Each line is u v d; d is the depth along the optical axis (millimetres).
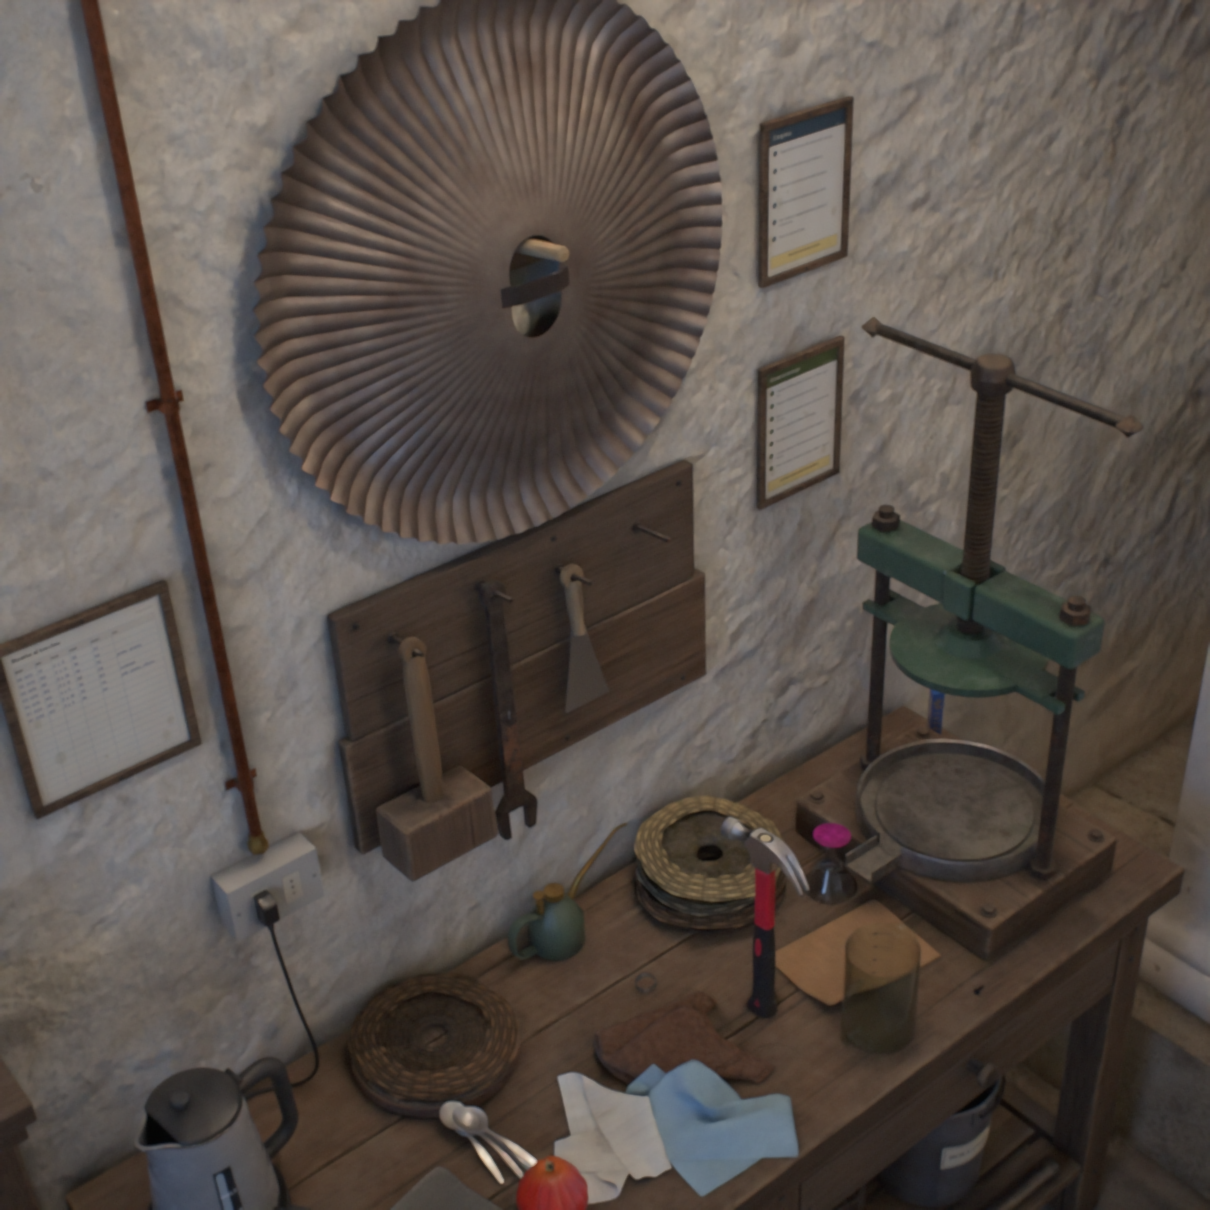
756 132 2257
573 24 1983
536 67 1959
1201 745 2861
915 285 2600
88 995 2121
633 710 2536
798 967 2486
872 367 2613
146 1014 2195
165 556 1934
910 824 2613
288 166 1834
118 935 2113
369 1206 2172
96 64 1635
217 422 1907
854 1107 2269
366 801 2258
